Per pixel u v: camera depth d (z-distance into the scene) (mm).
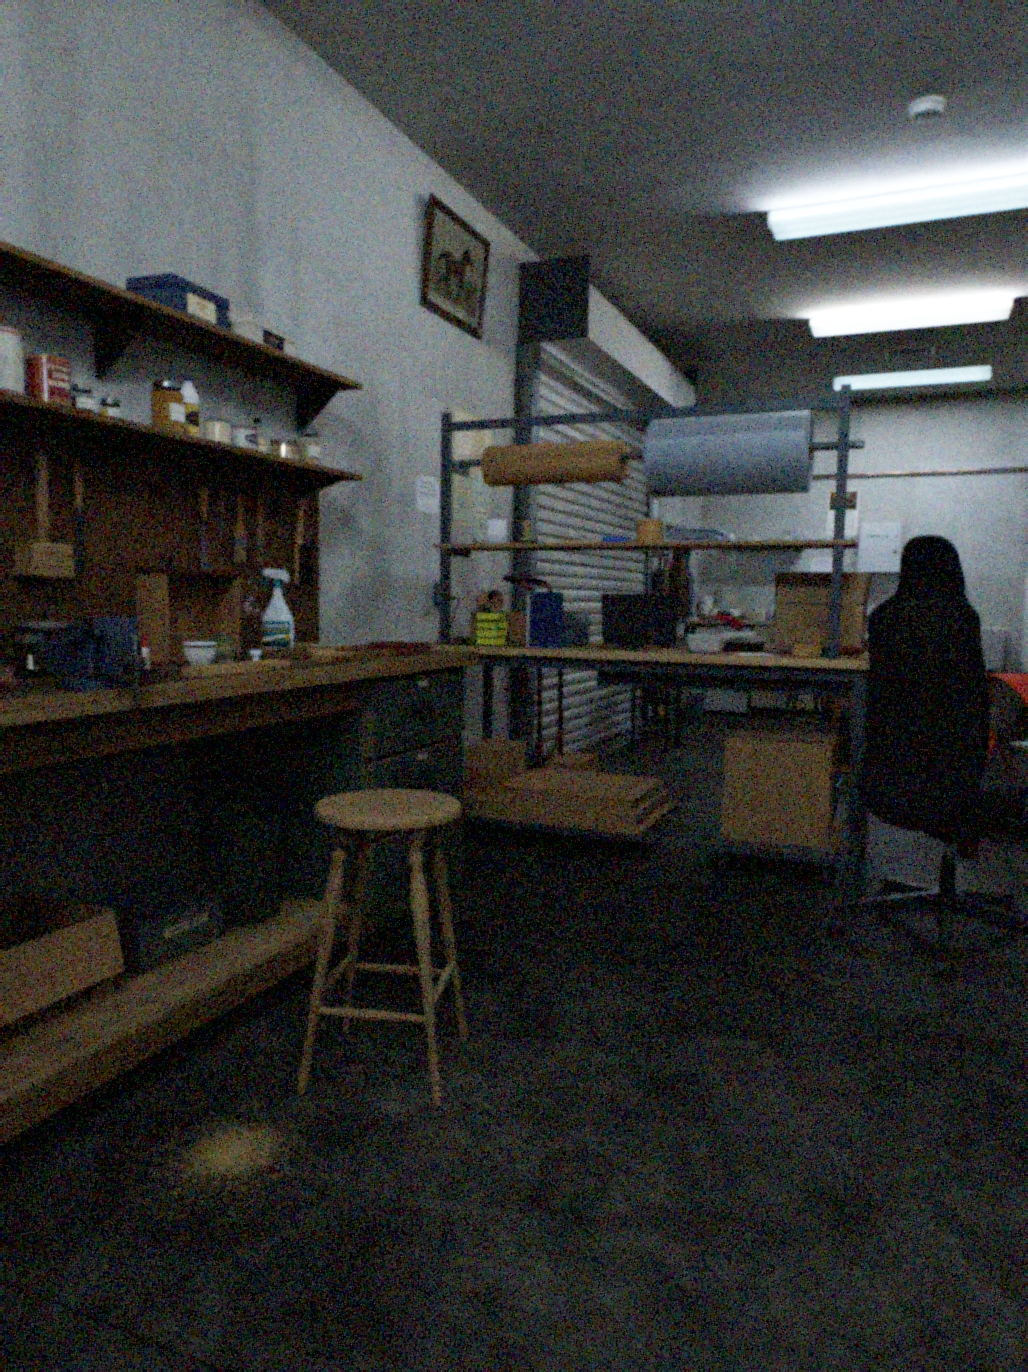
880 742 3173
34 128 2365
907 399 8776
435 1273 1531
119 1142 1883
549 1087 2115
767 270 5515
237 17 3012
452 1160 1837
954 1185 1785
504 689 5224
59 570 2383
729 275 5607
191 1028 2160
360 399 3762
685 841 3752
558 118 3812
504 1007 2524
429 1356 1365
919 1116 2022
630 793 4013
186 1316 1435
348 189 3615
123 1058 1976
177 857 2952
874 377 7944
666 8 3102
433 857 2227
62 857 2552
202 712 2117
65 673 1816
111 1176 1774
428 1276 1524
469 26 3213
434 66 3456
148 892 2541
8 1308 1448
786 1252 1594
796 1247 1606
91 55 2511
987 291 5840
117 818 2720
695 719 8436
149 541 2751
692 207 4650
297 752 2809
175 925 2339
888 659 3103
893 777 3072
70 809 2567
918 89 3569
